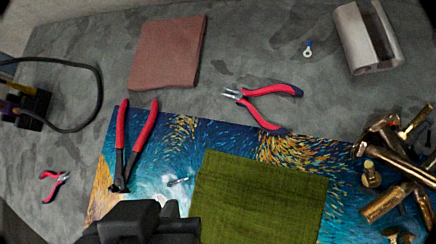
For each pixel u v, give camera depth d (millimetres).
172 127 361
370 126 231
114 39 468
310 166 275
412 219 218
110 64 453
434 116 231
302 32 318
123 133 387
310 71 301
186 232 149
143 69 402
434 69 239
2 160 562
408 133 225
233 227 286
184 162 339
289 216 267
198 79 365
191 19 389
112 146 400
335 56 293
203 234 300
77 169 424
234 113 329
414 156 230
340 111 276
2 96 1945
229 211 294
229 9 374
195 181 322
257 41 341
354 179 252
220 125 331
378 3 257
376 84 266
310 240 252
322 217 257
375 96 264
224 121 332
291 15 330
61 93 500
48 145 478
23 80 600
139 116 391
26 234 1776
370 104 264
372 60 246
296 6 330
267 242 269
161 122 370
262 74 326
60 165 447
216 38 370
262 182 290
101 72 459
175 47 384
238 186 296
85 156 423
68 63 435
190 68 364
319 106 287
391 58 258
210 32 377
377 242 227
